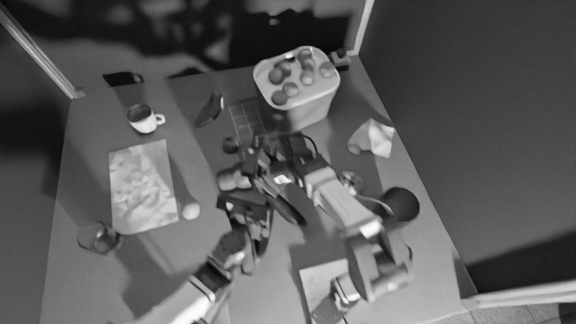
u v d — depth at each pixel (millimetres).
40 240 873
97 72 1142
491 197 752
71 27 974
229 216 718
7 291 731
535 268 668
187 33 1090
